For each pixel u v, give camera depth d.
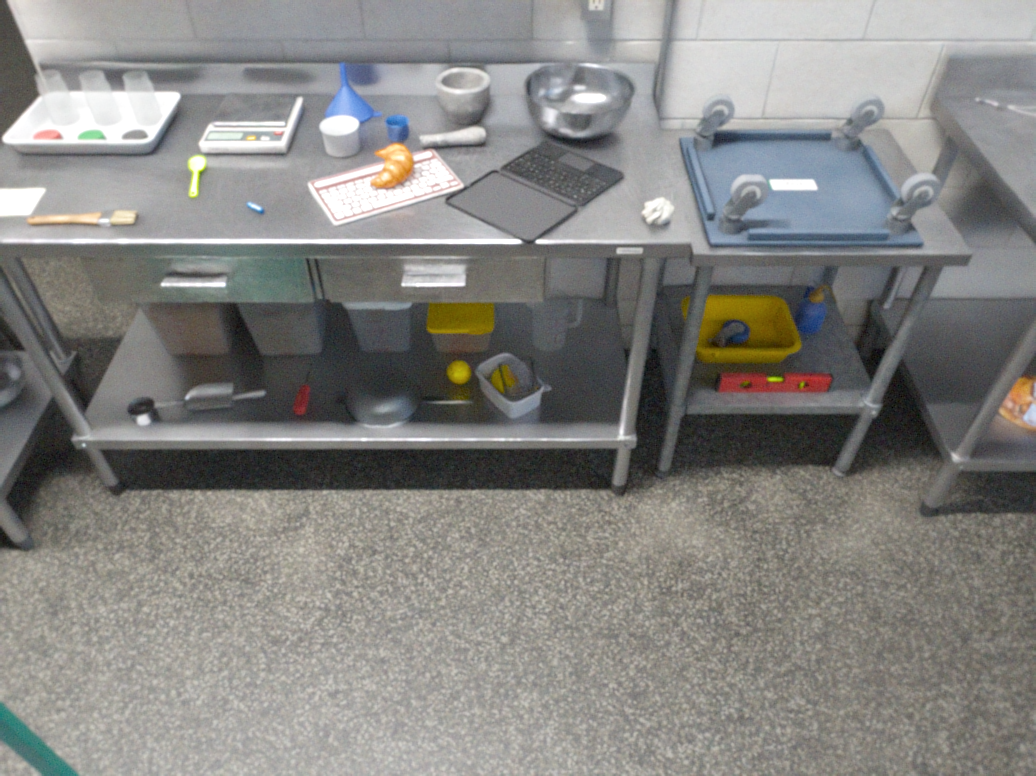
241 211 1.649
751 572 2.071
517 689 1.850
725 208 1.724
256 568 2.074
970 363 2.264
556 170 1.757
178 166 1.774
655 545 2.127
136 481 2.272
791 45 1.964
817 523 2.179
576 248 1.588
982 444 2.052
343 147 1.783
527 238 1.582
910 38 1.953
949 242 1.735
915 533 2.157
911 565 2.087
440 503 2.222
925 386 2.199
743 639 1.939
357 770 1.723
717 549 2.119
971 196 2.268
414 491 2.250
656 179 1.742
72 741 1.764
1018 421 2.091
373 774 1.718
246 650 1.915
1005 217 2.318
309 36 1.944
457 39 1.950
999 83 2.004
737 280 2.476
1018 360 1.775
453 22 1.922
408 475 2.291
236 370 2.234
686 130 2.084
